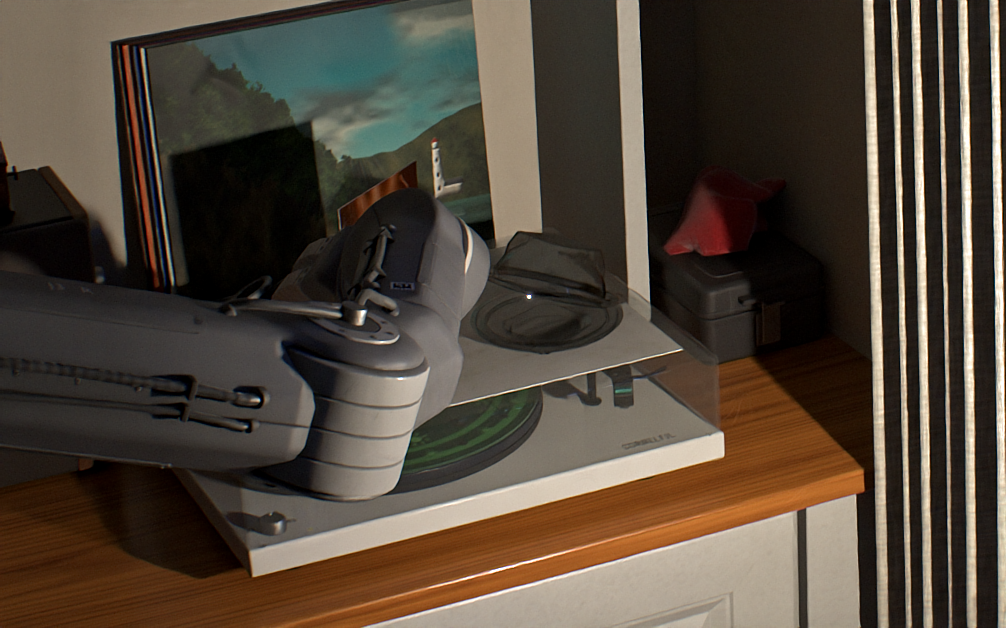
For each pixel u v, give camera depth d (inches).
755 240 102.34
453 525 86.78
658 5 106.67
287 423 61.07
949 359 85.54
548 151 104.91
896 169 85.67
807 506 91.10
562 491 88.42
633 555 88.28
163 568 85.72
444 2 100.41
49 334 58.03
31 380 57.62
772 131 103.44
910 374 88.21
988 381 84.63
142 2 96.21
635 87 98.22
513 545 87.19
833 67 98.32
